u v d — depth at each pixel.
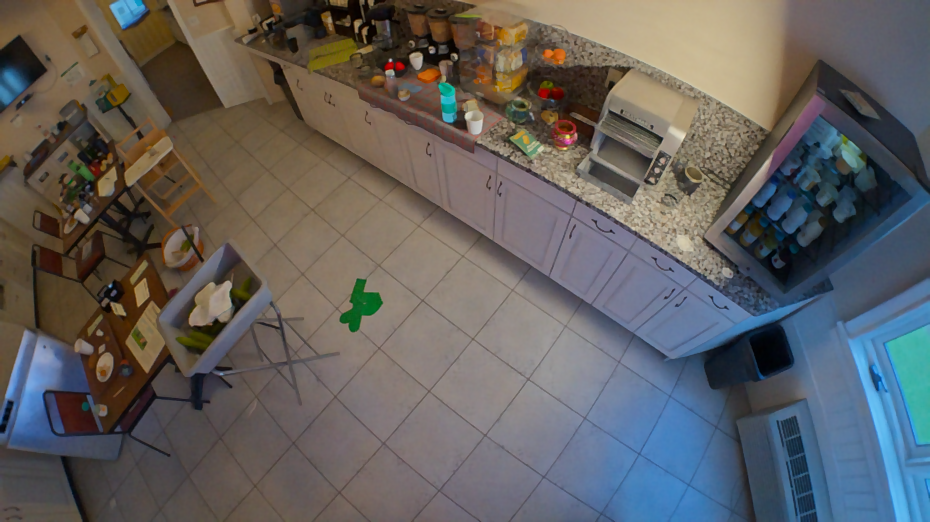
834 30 0.665
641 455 1.626
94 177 1.906
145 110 3.032
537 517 1.492
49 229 1.730
